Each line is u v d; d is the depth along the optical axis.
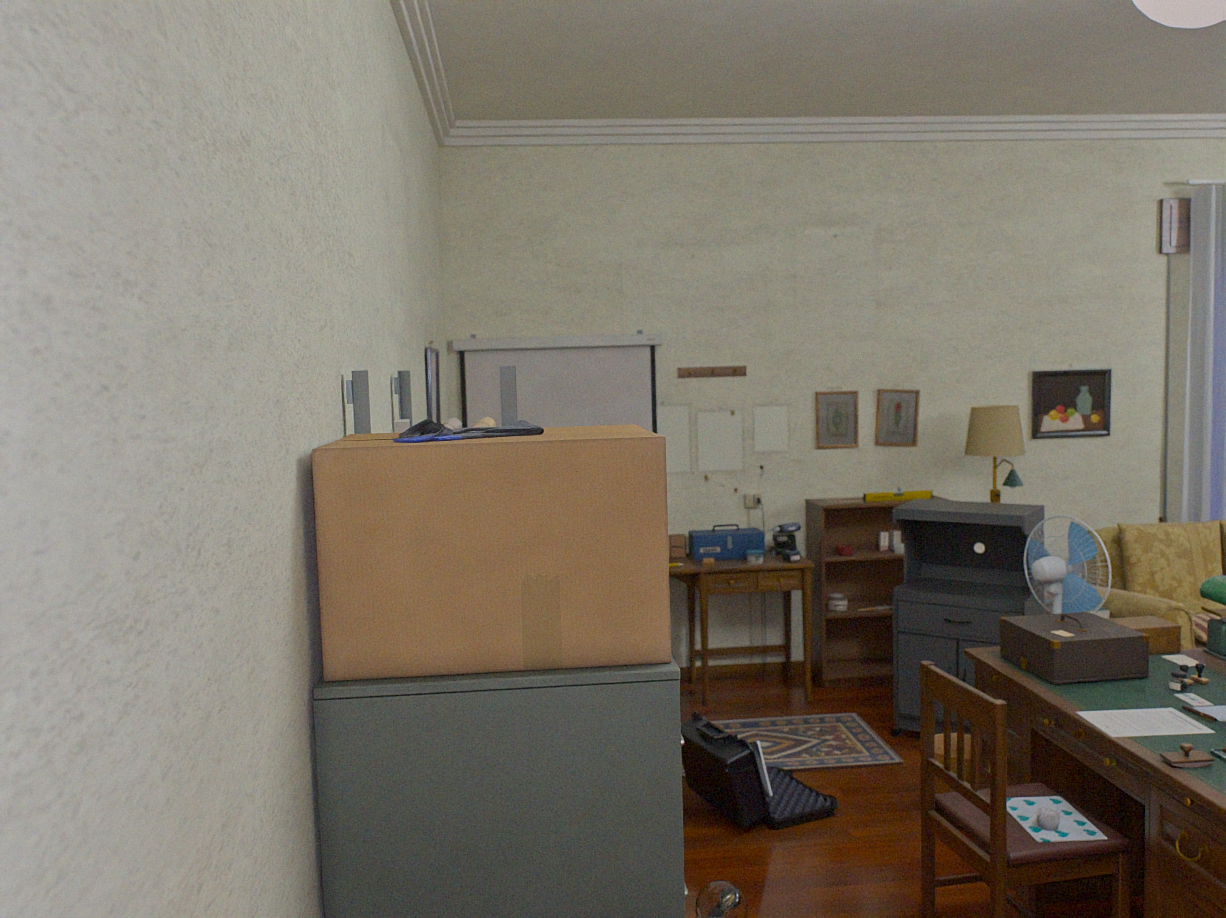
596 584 1.777
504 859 1.764
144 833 0.971
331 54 2.204
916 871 3.694
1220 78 5.160
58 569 0.810
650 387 5.811
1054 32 4.345
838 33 4.273
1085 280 6.034
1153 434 6.146
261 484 1.464
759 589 5.528
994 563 5.000
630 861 1.784
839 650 6.051
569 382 5.769
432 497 1.739
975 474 6.068
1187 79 5.161
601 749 1.764
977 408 5.728
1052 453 6.100
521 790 1.757
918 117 5.770
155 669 1.016
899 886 3.592
